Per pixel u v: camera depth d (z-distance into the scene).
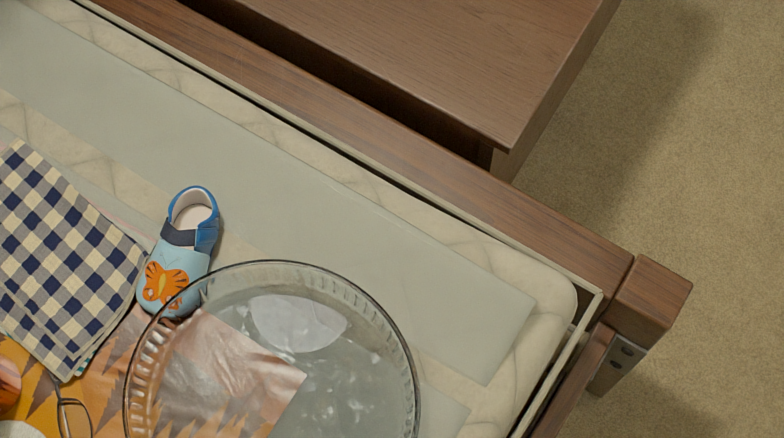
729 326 1.597
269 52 1.258
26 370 1.056
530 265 1.093
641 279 1.149
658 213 1.655
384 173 1.150
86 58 1.169
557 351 1.591
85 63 1.167
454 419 1.039
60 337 1.052
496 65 1.220
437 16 1.241
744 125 1.700
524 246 1.120
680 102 1.714
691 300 1.611
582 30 1.233
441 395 1.047
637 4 1.771
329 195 1.113
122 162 1.129
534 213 1.190
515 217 1.189
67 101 1.153
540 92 1.208
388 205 1.110
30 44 1.177
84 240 1.091
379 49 1.228
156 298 1.049
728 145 1.689
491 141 1.200
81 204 1.095
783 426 1.546
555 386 1.305
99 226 1.091
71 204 1.100
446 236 1.098
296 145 1.134
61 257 1.086
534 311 1.071
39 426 1.038
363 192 1.114
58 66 1.167
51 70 1.166
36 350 1.051
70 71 1.165
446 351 1.060
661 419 1.555
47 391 1.049
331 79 1.314
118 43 1.178
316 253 1.094
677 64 1.735
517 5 1.244
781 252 1.631
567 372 1.272
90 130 1.141
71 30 1.181
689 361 1.581
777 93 1.717
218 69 1.252
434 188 1.201
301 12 1.246
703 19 1.761
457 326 1.068
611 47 1.746
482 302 1.075
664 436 1.547
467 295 1.077
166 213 1.110
